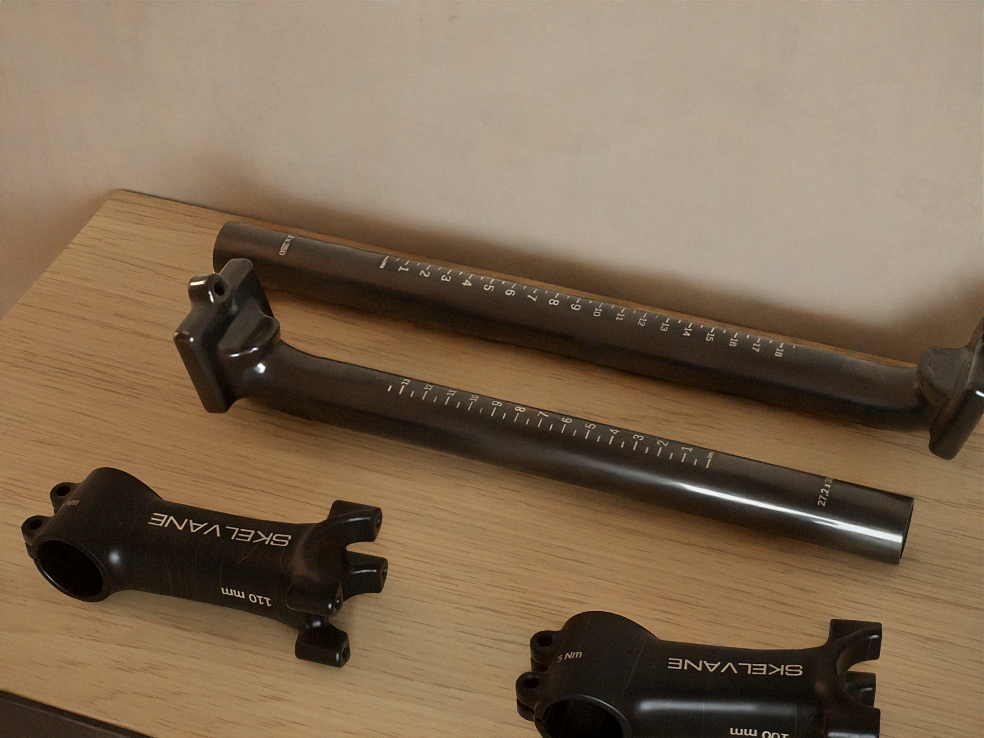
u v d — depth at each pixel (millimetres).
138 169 950
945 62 760
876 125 789
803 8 768
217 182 937
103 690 717
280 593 717
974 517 781
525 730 702
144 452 815
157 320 881
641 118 828
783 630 737
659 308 885
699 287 873
